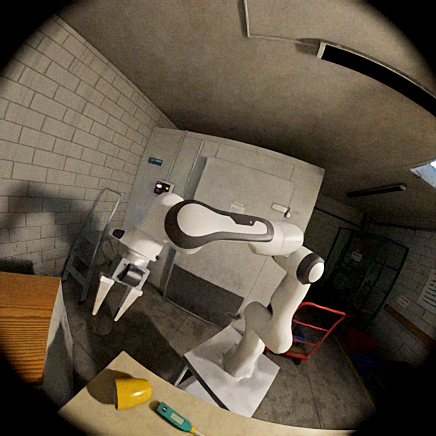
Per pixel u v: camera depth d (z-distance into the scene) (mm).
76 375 459
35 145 656
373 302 1669
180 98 1406
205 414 232
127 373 287
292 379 919
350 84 532
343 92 614
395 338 939
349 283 2365
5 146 440
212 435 170
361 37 262
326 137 1156
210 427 193
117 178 1645
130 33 565
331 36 339
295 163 1365
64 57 513
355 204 2484
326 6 219
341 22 252
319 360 1166
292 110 1037
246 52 641
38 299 380
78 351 624
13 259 633
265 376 464
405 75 261
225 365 491
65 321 577
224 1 339
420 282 969
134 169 1864
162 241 316
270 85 864
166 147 1766
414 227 1285
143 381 255
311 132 1206
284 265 437
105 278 230
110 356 735
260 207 1390
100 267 1699
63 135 849
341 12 212
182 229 233
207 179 1531
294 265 394
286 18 350
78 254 1187
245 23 444
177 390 292
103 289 227
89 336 793
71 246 1253
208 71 905
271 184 1359
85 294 1092
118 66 933
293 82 747
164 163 1771
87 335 791
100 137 1210
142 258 283
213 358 526
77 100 816
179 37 609
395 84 320
